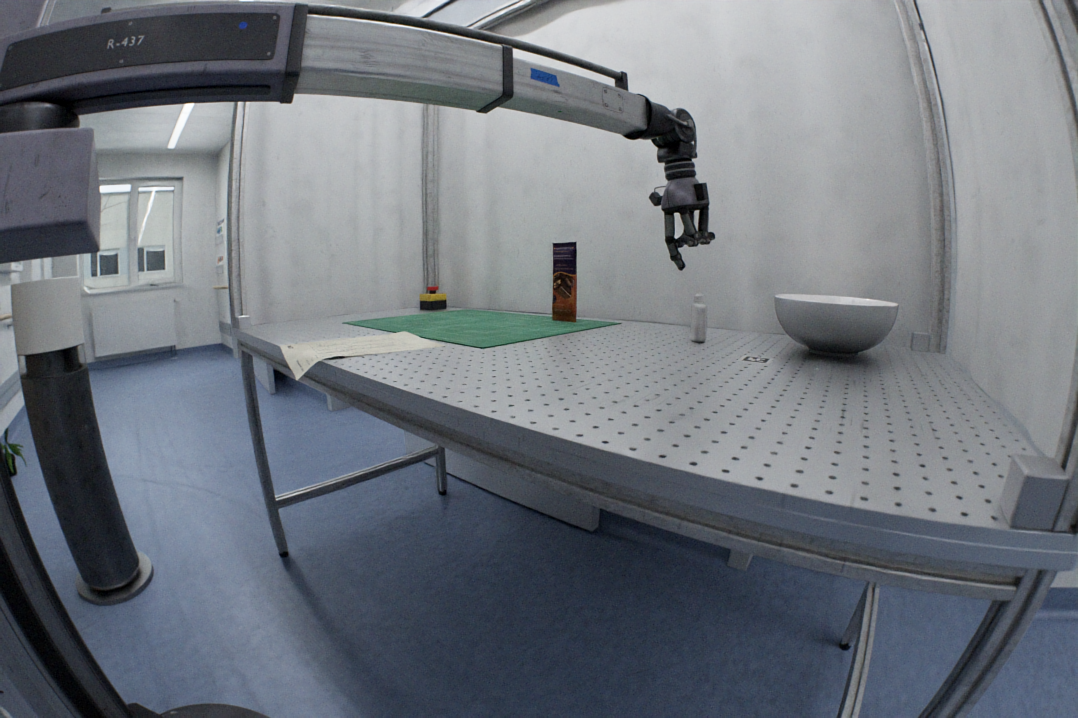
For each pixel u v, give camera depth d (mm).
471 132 1474
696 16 892
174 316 4518
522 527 1524
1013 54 191
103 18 245
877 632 745
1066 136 131
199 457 1943
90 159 253
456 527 1522
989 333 370
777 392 463
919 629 685
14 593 263
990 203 348
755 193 885
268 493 1221
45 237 268
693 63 926
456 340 859
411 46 450
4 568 260
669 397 468
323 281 1367
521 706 754
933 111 542
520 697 781
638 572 1227
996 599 135
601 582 1195
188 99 377
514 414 428
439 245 1650
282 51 369
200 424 2424
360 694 756
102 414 2392
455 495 1764
